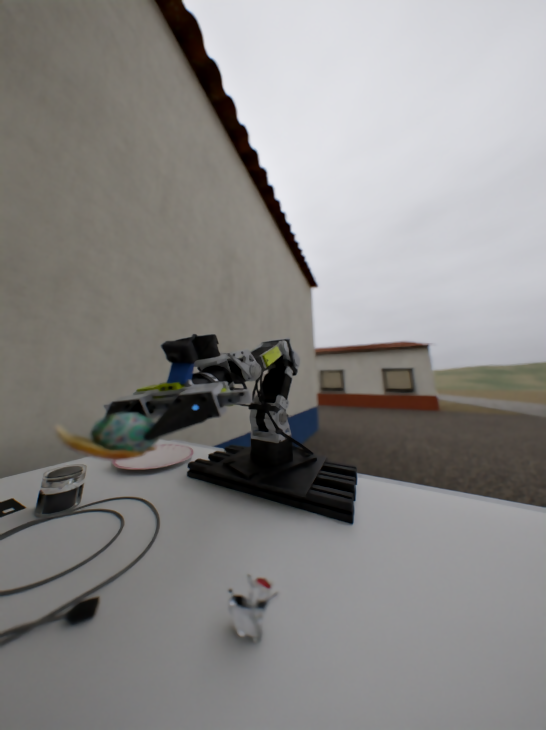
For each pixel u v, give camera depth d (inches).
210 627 7.45
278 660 6.57
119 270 36.07
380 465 90.45
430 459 98.55
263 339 87.12
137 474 20.19
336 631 7.36
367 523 13.21
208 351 12.94
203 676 6.19
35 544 11.25
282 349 21.36
